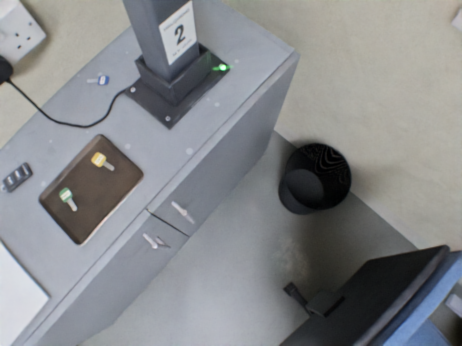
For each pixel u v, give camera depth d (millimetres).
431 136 797
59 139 649
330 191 1345
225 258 1355
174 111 644
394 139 928
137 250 711
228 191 1279
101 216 602
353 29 718
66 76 680
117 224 601
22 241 589
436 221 1085
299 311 1292
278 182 1446
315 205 1414
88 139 649
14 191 618
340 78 897
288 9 818
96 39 678
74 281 570
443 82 642
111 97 676
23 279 558
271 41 716
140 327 1273
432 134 789
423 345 825
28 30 478
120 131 654
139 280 1005
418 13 563
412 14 574
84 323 767
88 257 583
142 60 593
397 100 795
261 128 933
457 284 1310
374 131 973
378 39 687
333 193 1301
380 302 539
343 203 1419
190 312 1292
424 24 571
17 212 606
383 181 1160
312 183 1442
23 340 537
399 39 644
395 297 504
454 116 688
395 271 613
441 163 844
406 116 814
